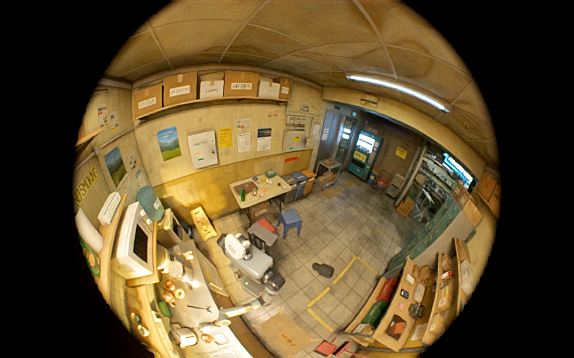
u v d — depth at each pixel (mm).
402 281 729
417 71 256
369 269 1604
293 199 3004
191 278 622
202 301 532
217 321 370
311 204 2932
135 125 571
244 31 364
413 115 964
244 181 2116
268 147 2128
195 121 1167
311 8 150
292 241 2079
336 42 434
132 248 224
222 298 848
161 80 544
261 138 1944
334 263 1758
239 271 1491
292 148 2338
